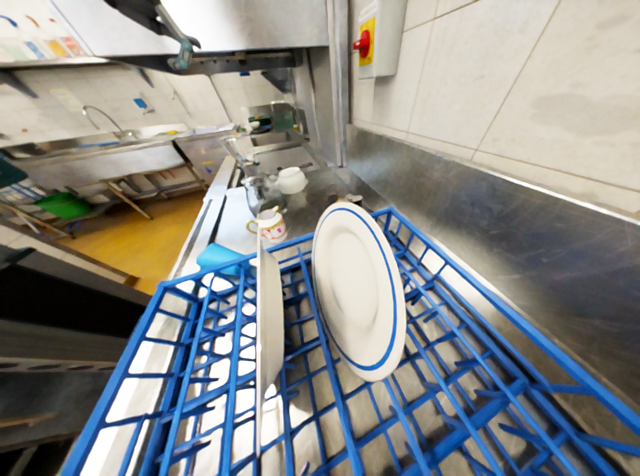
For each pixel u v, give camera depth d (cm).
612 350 19.2
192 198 250.3
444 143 35.0
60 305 49.5
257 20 43.2
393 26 34.5
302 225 48.5
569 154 20.4
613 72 16.4
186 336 26.9
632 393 18.8
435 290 30.0
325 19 47.7
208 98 204.3
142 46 39.2
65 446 63.2
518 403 14.9
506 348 22.6
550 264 21.9
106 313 58.9
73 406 64.9
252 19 42.7
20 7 138.9
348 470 17.1
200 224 52.8
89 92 168.8
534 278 24.0
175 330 27.9
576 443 16.6
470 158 31.1
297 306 29.7
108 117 177.6
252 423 20.1
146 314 22.2
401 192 46.7
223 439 18.8
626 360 18.4
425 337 24.5
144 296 71.7
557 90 19.7
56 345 47.4
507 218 24.8
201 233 49.7
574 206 18.5
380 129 53.8
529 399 19.7
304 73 85.6
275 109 233.0
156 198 253.5
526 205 22.3
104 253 170.8
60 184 158.3
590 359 21.1
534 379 20.3
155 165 176.1
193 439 18.9
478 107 27.5
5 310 41.1
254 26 43.6
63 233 186.9
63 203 178.8
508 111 24.3
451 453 17.4
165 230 192.8
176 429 15.6
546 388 17.8
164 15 24.3
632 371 18.3
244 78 204.8
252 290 30.5
